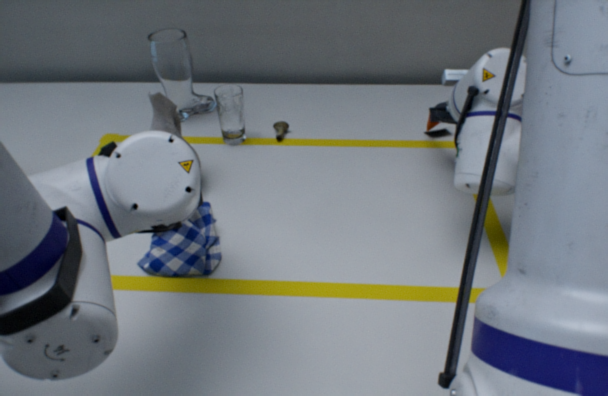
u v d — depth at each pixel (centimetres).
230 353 72.7
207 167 110.9
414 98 135.0
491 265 85.4
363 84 146.8
